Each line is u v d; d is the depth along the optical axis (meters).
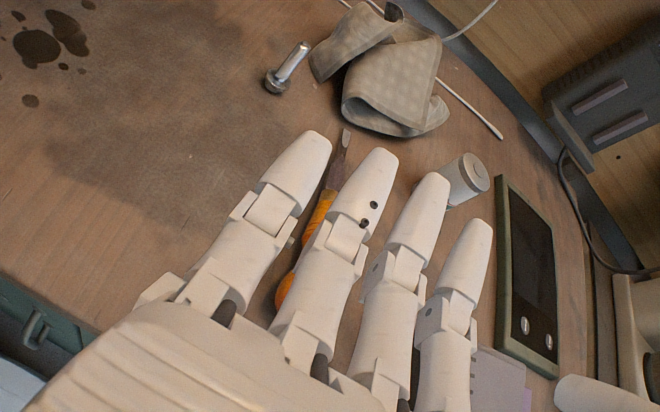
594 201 0.636
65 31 0.207
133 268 0.193
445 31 0.501
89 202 0.190
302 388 0.051
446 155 0.373
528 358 0.326
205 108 0.245
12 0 0.194
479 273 0.111
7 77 0.181
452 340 0.095
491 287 0.345
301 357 0.070
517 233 0.378
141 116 0.219
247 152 0.250
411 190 0.324
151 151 0.217
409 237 0.109
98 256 0.185
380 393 0.073
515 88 0.495
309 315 0.078
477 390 0.209
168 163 0.220
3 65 0.181
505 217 0.376
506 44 0.445
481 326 0.320
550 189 0.513
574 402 0.074
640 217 0.569
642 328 0.502
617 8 0.355
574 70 0.420
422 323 0.108
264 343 0.060
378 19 0.268
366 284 0.108
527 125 0.576
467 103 0.434
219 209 0.228
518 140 0.500
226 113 0.252
